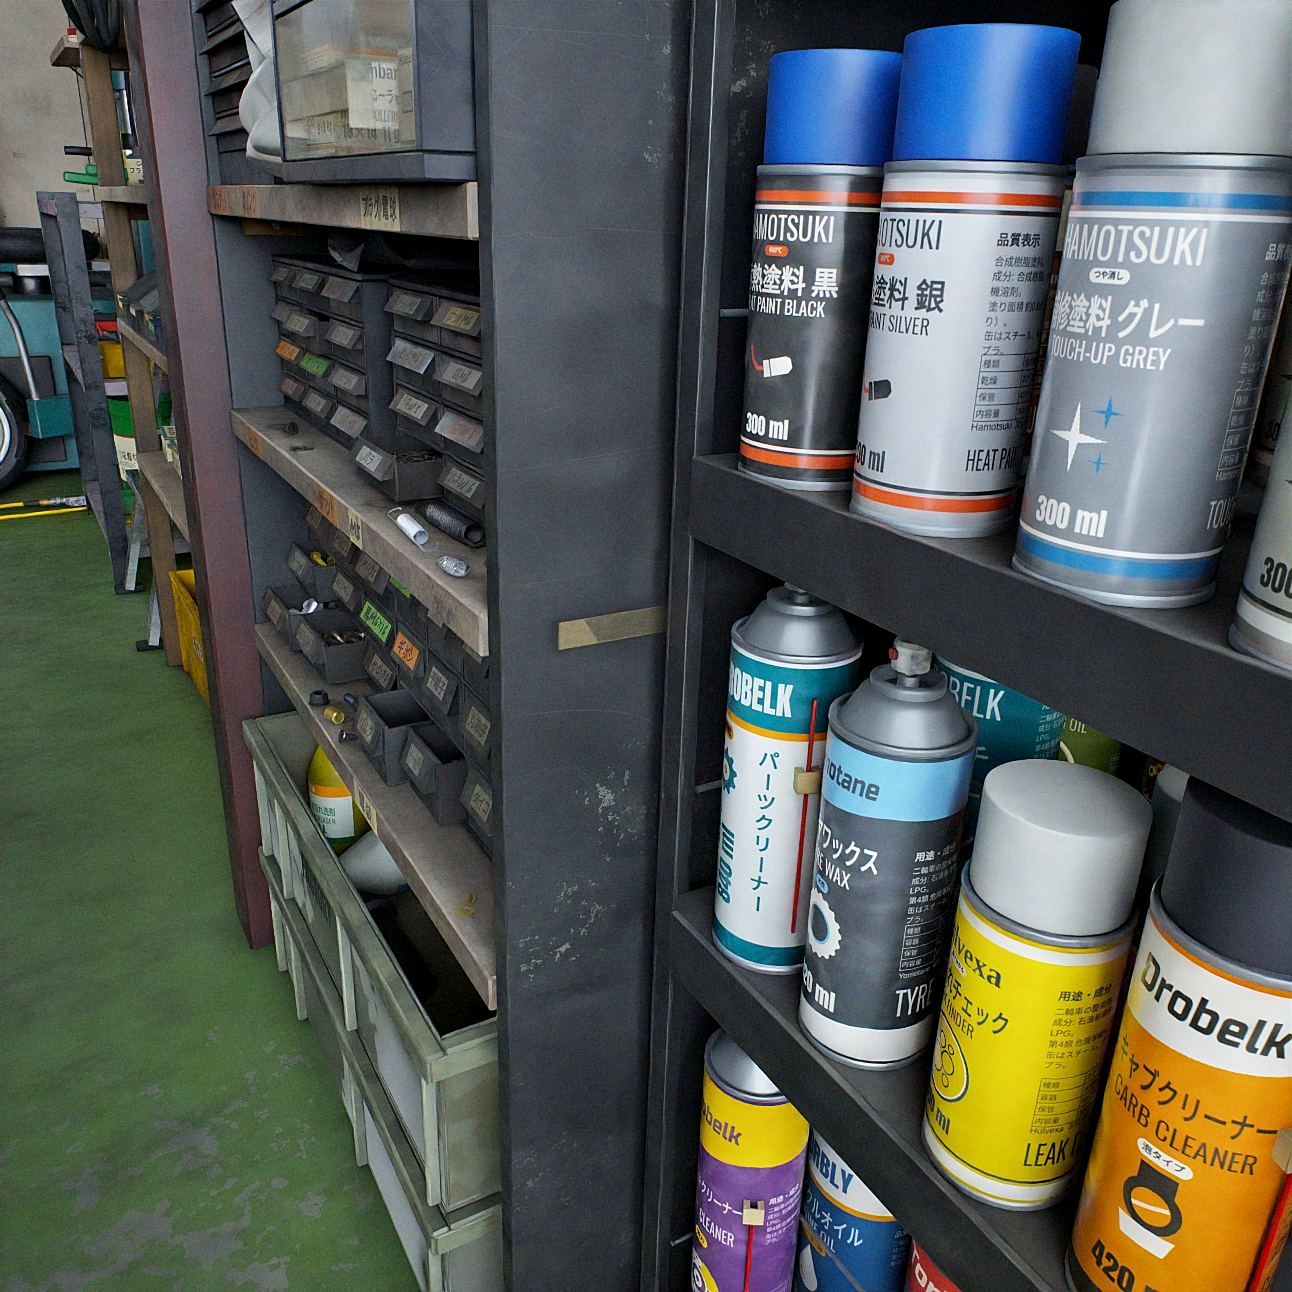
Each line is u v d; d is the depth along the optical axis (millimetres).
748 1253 660
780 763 543
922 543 407
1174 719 327
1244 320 325
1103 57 332
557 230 508
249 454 1141
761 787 552
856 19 550
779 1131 631
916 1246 639
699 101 487
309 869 1069
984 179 381
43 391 3314
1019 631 373
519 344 518
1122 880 401
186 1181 1027
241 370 1110
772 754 543
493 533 551
